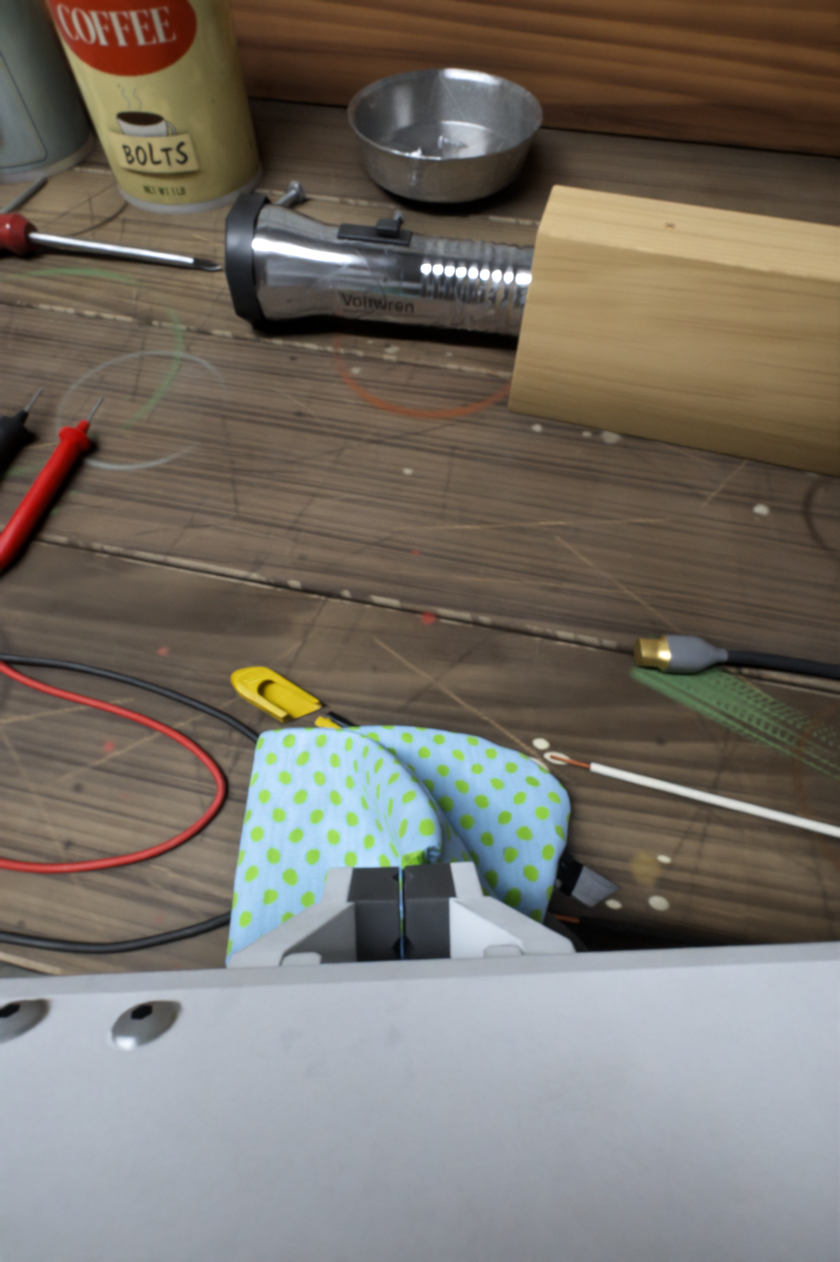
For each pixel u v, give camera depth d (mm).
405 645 243
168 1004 67
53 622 248
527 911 176
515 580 259
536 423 306
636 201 243
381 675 236
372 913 107
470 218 401
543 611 251
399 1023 63
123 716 226
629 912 195
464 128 438
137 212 404
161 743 223
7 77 381
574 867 196
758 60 404
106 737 224
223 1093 55
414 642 244
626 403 286
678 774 217
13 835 207
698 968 71
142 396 315
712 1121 51
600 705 230
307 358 330
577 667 238
